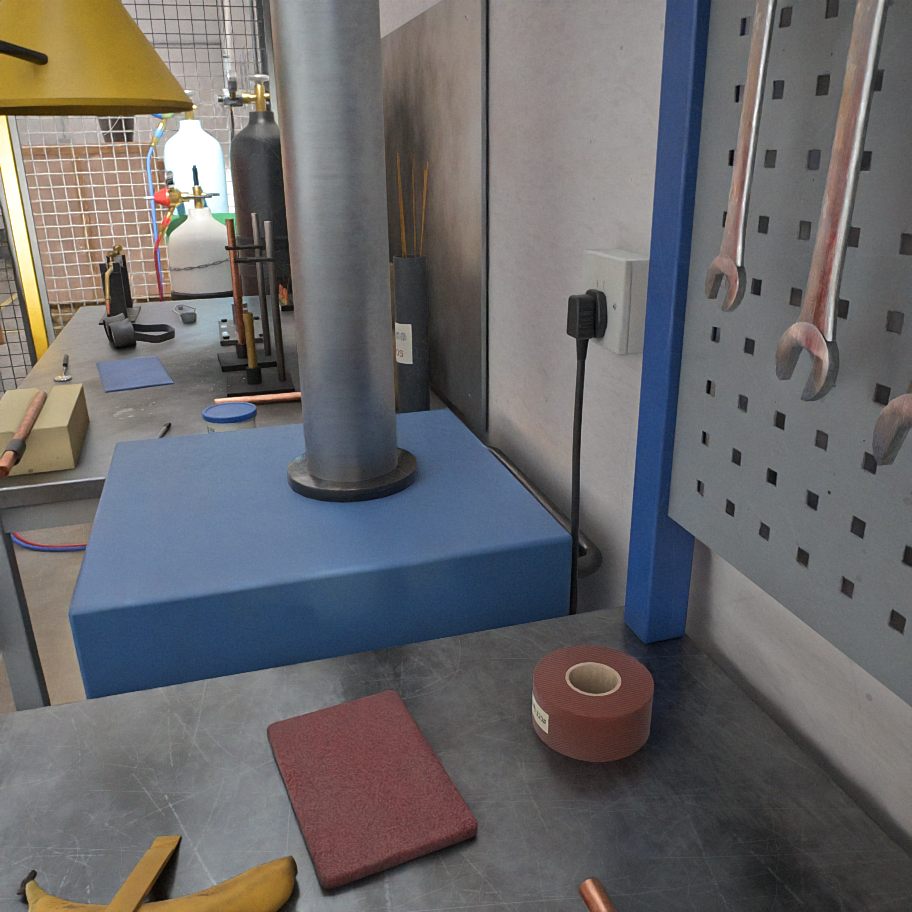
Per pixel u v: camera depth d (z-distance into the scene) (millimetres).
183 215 2984
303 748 557
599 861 476
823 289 378
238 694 628
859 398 431
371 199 797
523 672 650
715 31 513
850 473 444
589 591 945
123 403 1428
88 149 5900
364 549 767
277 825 504
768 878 462
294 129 765
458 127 1183
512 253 1062
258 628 724
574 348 908
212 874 470
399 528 809
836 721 556
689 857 477
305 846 489
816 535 476
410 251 1558
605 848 485
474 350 1232
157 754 565
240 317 1648
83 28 775
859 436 434
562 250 909
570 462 956
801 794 522
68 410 1175
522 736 579
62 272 6134
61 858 480
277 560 748
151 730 589
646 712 558
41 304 3277
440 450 1015
